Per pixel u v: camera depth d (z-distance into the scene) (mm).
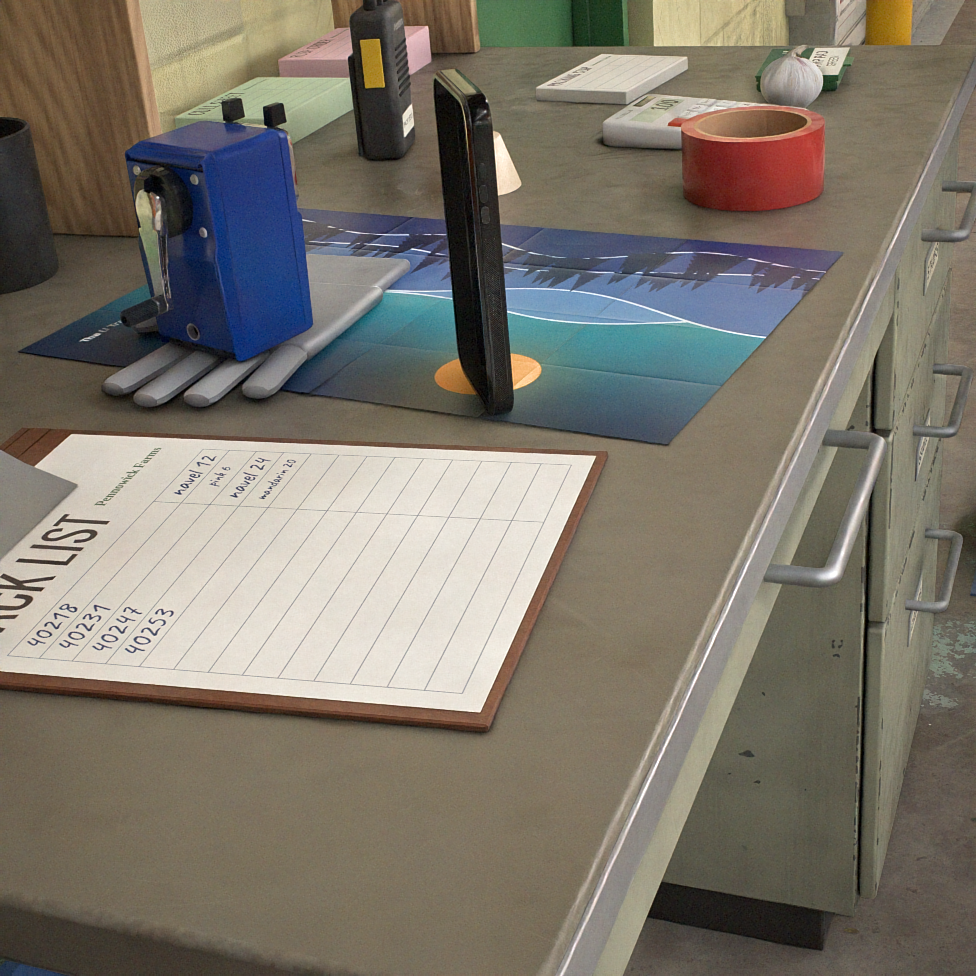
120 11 1074
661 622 627
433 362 889
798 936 1510
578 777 543
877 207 1080
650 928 1556
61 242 1158
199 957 488
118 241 1149
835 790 1405
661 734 564
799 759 1404
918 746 1782
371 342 924
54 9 1091
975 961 1483
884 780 1422
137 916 497
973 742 1781
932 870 1599
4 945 521
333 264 1028
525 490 731
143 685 610
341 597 657
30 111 1136
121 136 1118
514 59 1606
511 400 803
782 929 1514
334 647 623
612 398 825
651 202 1131
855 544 1290
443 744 566
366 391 859
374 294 970
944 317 1551
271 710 591
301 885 504
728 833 1470
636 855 535
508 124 1367
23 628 655
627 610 637
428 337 924
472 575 665
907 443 1342
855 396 1024
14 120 1076
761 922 1519
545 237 1075
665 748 561
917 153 1189
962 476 2357
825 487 1277
